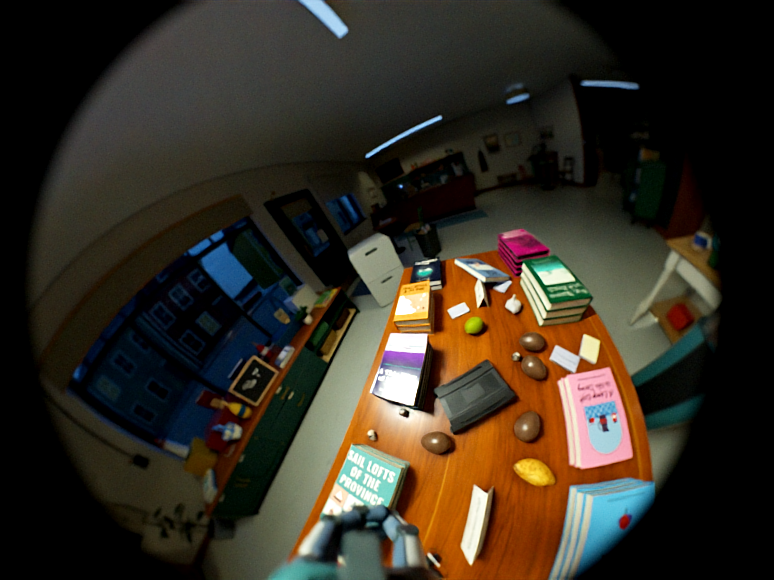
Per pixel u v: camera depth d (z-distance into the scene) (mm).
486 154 3124
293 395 1148
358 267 1670
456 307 566
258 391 960
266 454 737
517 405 226
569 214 1183
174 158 407
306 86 649
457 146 3349
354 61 512
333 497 177
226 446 620
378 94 1146
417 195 3457
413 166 4316
